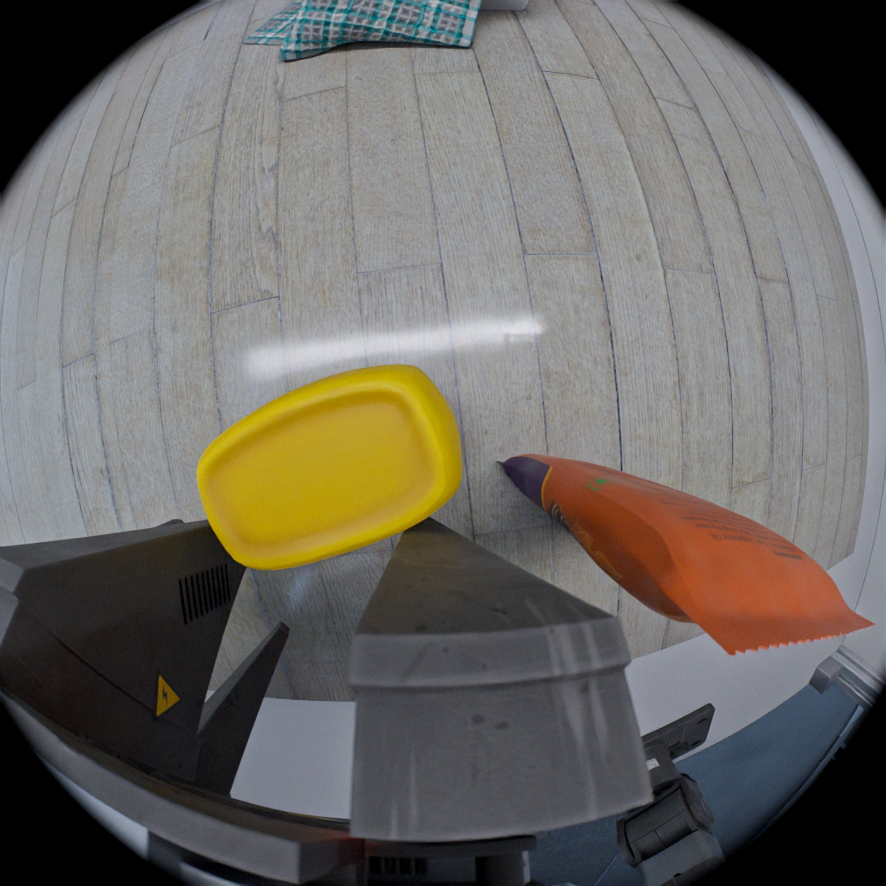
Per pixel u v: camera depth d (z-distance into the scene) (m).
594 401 0.232
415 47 0.189
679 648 0.264
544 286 0.222
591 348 0.228
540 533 0.243
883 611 0.220
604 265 0.220
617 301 0.223
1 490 0.229
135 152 0.191
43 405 0.220
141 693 0.053
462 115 0.202
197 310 0.217
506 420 0.233
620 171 0.209
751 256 0.218
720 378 0.232
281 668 0.255
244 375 0.225
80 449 0.227
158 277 0.212
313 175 0.207
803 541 0.255
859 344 0.229
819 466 0.245
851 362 0.231
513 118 0.203
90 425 0.225
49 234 0.195
